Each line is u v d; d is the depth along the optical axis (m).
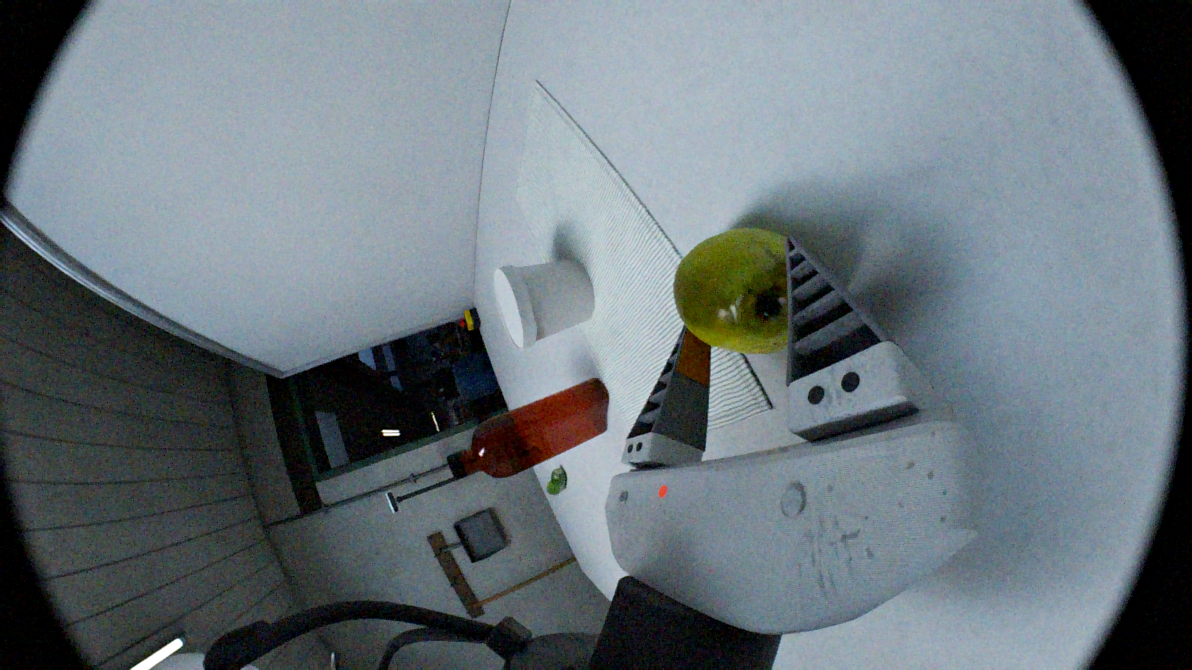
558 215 0.354
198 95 0.139
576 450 0.594
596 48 0.202
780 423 0.176
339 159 0.397
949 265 0.074
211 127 0.190
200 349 0.971
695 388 0.145
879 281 0.104
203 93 0.143
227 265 0.407
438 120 0.437
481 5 0.273
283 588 0.929
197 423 0.825
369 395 5.515
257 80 0.192
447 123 0.452
